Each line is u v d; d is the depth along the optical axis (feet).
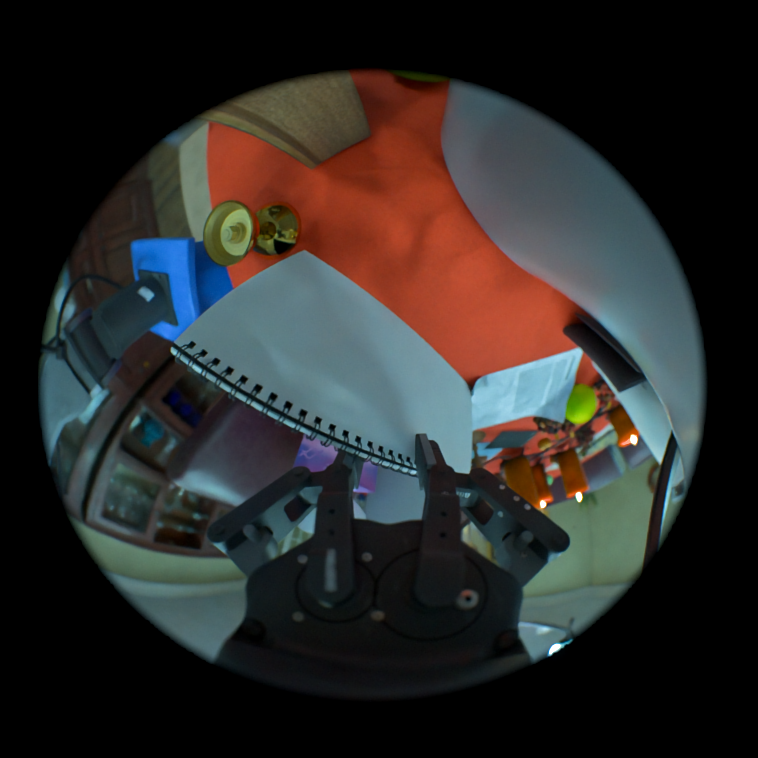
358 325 0.418
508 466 1.170
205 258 0.414
